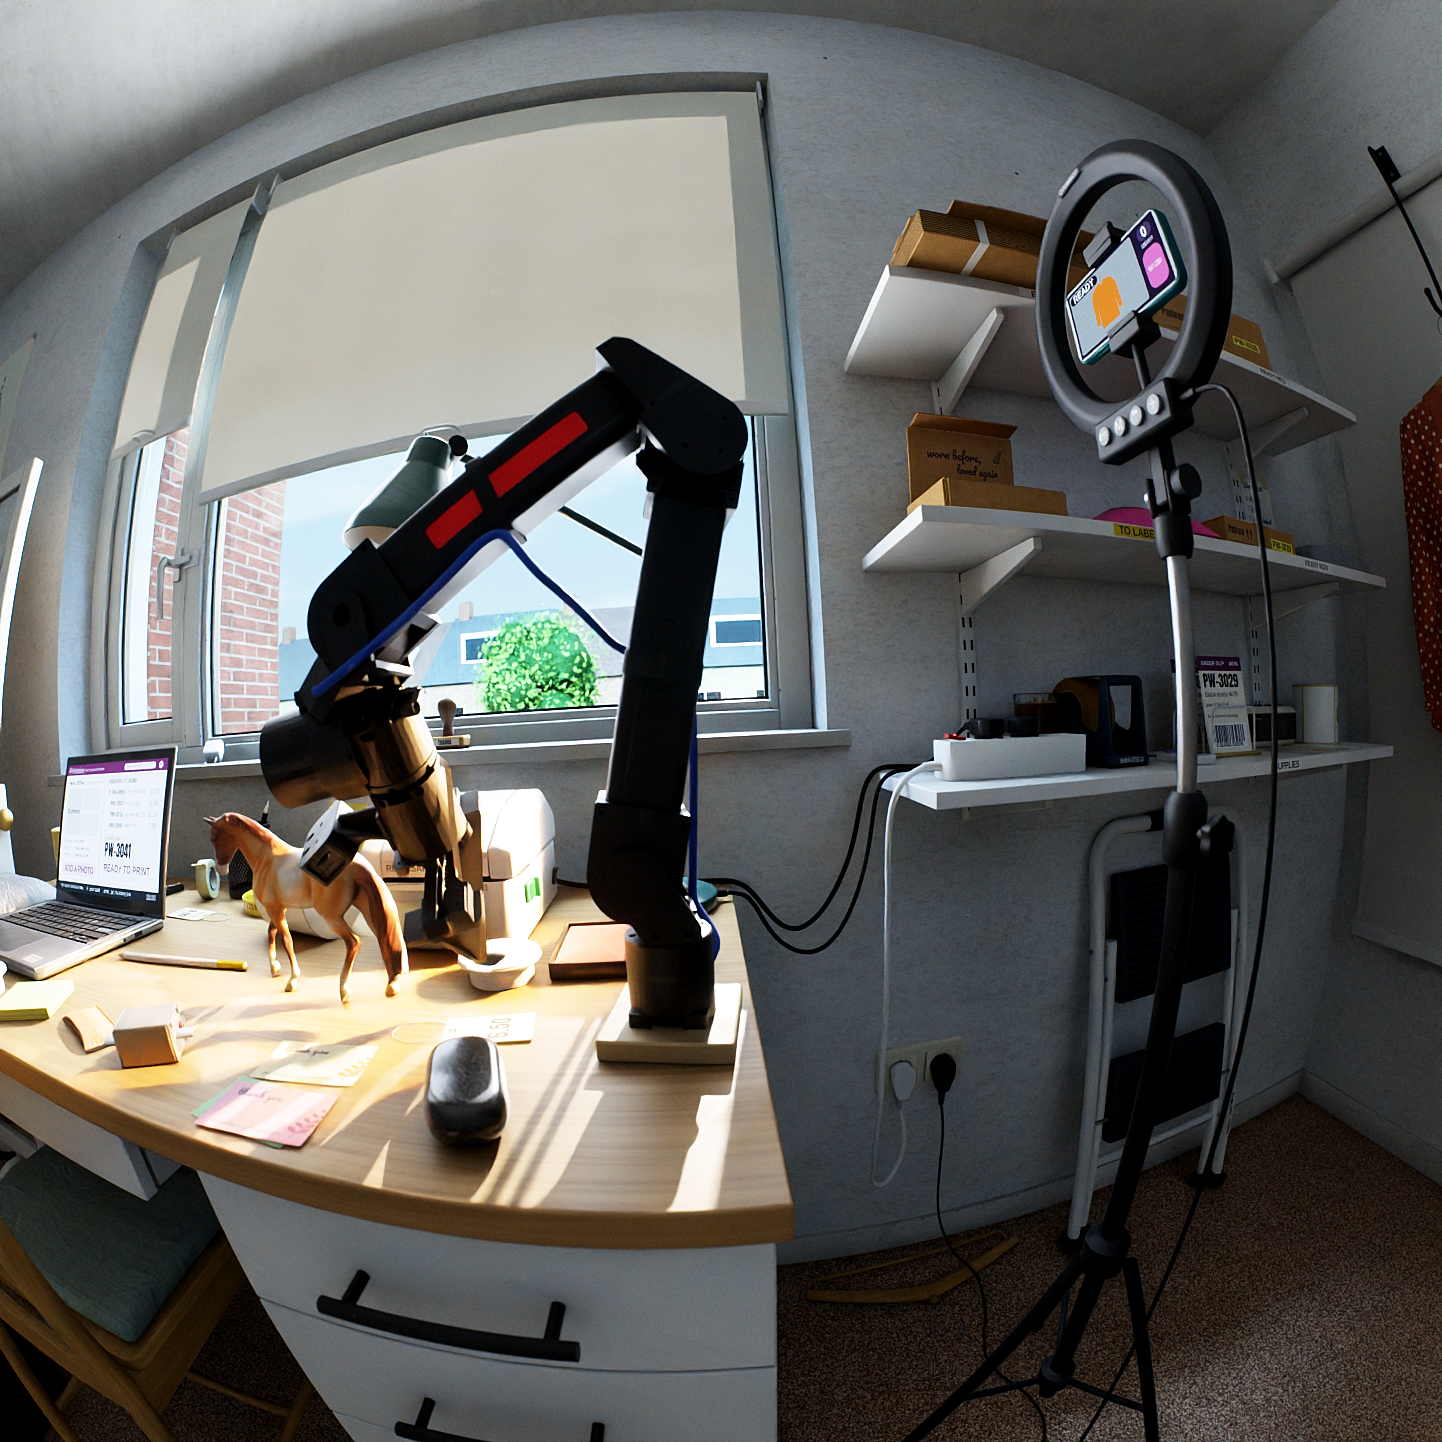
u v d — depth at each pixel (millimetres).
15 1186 257
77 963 384
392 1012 423
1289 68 438
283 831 832
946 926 891
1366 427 714
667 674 372
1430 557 585
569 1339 257
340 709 340
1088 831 897
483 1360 257
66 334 721
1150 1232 771
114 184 631
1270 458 887
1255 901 929
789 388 936
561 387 843
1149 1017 926
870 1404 581
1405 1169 549
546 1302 255
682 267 842
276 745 329
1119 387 765
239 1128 242
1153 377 712
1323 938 952
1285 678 909
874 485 852
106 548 869
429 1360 255
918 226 525
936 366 786
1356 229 522
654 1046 367
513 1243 252
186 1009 365
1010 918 896
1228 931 861
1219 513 884
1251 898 928
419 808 376
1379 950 797
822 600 857
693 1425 266
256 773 798
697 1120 307
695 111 824
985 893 892
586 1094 332
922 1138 911
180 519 897
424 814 380
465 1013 432
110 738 908
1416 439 545
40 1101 231
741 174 836
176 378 789
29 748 782
